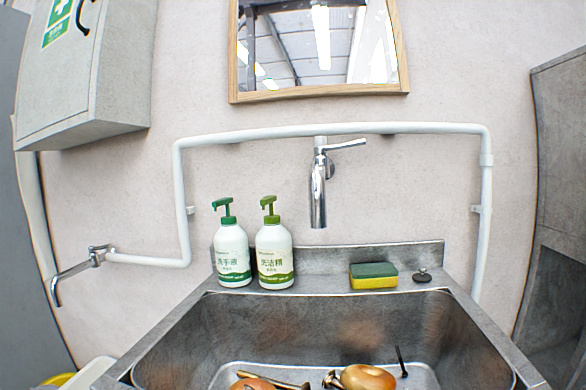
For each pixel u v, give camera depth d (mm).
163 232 649
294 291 515
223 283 539
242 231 552
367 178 565
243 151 591
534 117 482
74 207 692
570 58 303
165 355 343
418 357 470
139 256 623
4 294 563
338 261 584
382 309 479
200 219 628
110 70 441
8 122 610
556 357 474
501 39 465
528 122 487
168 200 634
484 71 489
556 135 408
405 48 511
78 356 828
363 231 581
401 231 570
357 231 583
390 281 493
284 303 504
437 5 479
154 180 632
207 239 633
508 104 491
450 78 506
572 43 413
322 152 483
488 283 556
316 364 504
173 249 651
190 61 577
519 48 459
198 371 420
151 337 343
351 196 574
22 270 679
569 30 406
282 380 468
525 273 537
